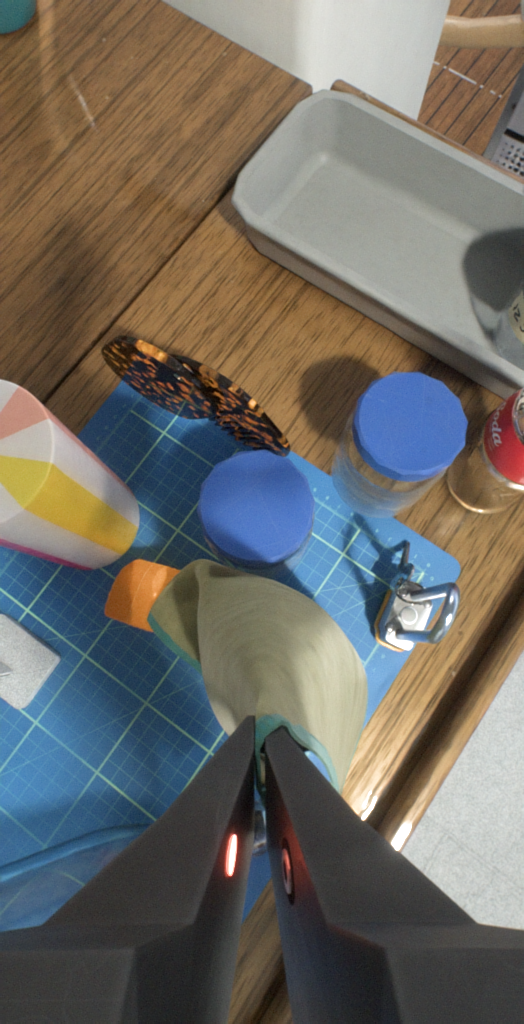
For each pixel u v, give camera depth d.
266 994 0.314
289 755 0.098
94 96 0.464
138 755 0.342
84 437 0.392
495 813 0.992
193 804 0.082
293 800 0.083
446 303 0.409
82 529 0.288
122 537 0.349
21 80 0.470
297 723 0.130
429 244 0.421
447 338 0.351
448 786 1.004
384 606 0.349
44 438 0.232
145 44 0.475
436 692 0.348
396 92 0.671
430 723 0.344
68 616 0.363
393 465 0.285
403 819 0.313
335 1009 0.057
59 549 0.291
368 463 0.297
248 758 0.097
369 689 0.347
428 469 0.284
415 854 0.981
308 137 0.418
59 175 0.447
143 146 0.451
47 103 0.464
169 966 0.051
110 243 0.430
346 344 0.405
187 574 0.321
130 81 0.467
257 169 0.386
